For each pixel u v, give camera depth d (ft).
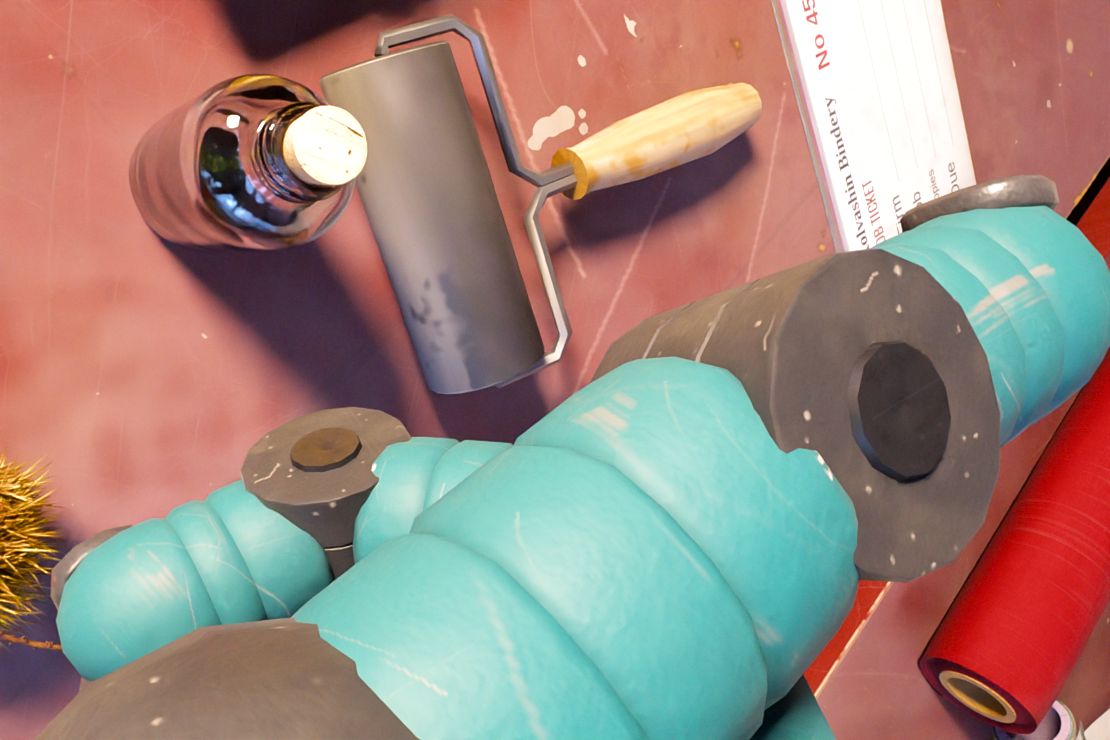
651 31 1.146
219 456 0.897
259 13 0.875
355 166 0.601
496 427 1.076
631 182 1.153
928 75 1.434
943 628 1.478
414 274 0.890
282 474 0.248
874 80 1.361
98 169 0.810
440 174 0.859
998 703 1.470
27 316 0.791
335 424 0.267
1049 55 1.675
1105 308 0.189
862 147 1.361
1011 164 1.641
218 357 0.886
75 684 0.844
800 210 1.337
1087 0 1.731
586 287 1.130
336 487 0.241
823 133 1.309
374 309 0.973
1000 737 1.607
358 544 0.240
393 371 0.993
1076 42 1.724
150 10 0.821
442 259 0.880
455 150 0.865
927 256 0.176
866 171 1.372
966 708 1.524
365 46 0.937
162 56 0.830
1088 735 1.568
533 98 1.058
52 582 0.240
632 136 1.035
